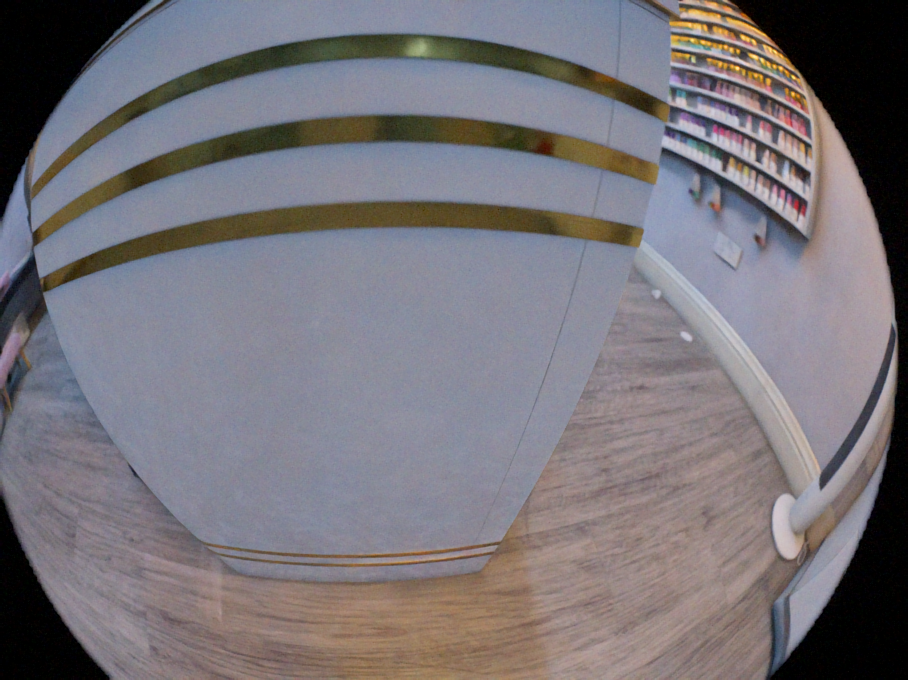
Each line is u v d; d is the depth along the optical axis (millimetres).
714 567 517
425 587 539
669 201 1294
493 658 435
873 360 267
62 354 795
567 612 499
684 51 736
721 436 825
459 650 447
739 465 738
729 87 636
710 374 1043
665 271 1395
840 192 288
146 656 248
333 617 472
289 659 387
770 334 826
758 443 798
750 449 781
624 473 739
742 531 573
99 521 442
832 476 362
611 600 508
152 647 279
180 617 374
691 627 414
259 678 336
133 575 392
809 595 186
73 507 421
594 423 851
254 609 447
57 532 325
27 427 479
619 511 664
